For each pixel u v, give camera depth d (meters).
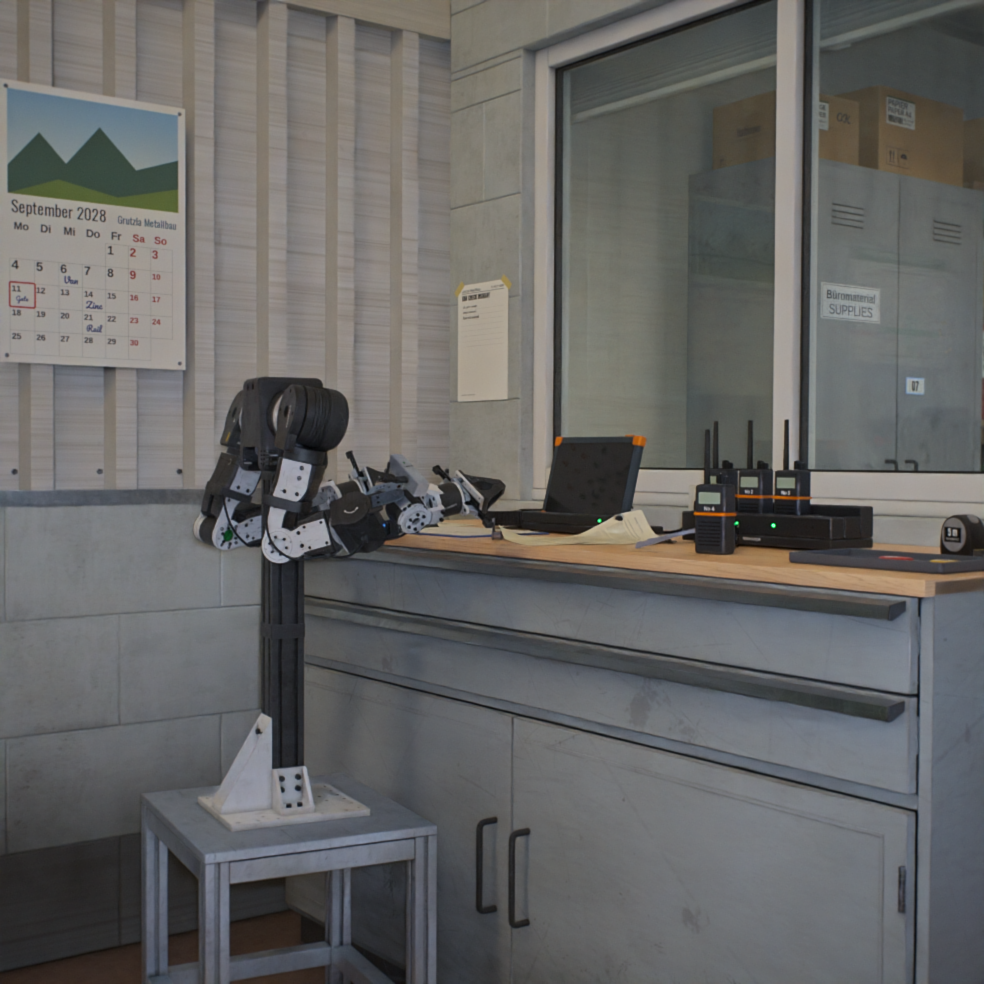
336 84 3.415
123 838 3.122
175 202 3.159
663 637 2.145
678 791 2.120
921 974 1.798
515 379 3.405
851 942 1.862
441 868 2.630
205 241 3.211
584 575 2.245
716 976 2.062
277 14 3.308
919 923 1.799
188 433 3.216
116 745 3.108
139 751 3.141
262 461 2.383
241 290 3.305
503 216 3.435
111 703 3.099
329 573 2.953
